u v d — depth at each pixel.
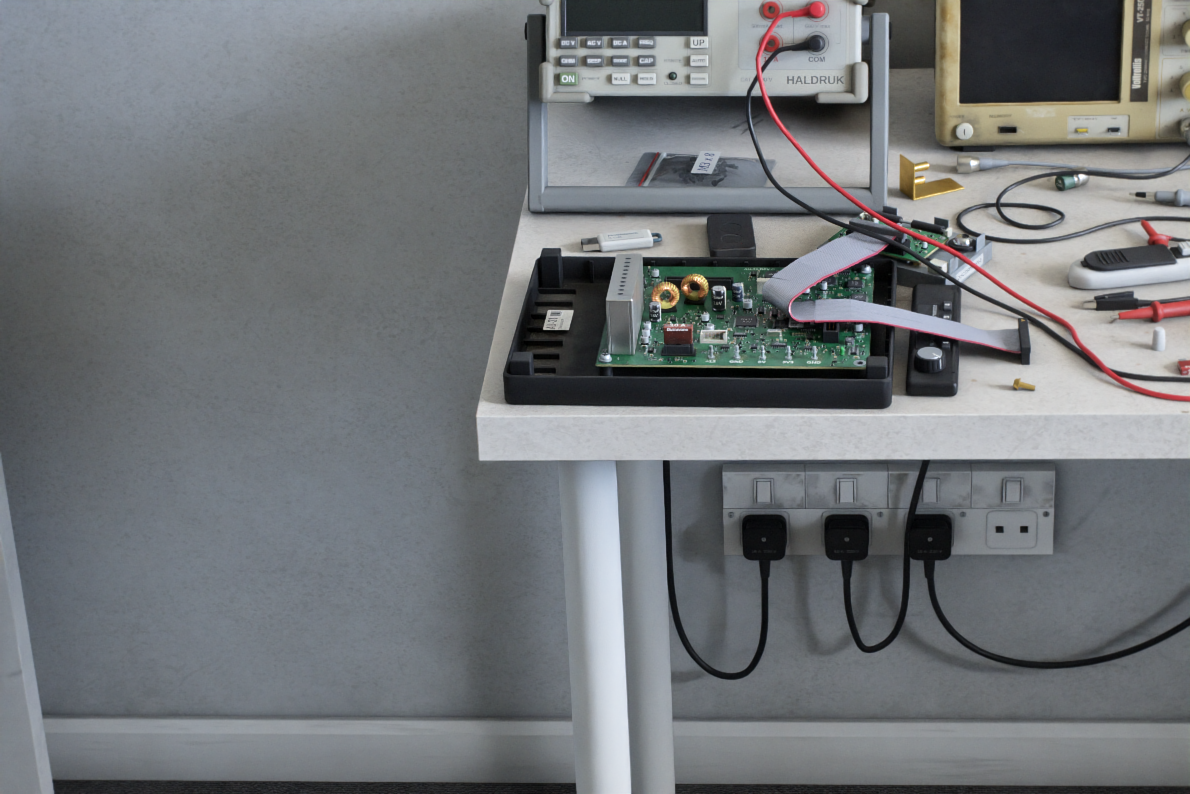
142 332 2.659
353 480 2.716
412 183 2.572
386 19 2.503
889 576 2.725
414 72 2.523
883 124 2.183
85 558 2.776
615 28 2.157
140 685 2.840
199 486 2.731
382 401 2.675
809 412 1.940
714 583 2.741
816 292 2.049
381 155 2.562
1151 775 2.793
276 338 2.653
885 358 1.935
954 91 2.266
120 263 2.628
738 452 1.953
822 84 2.146
